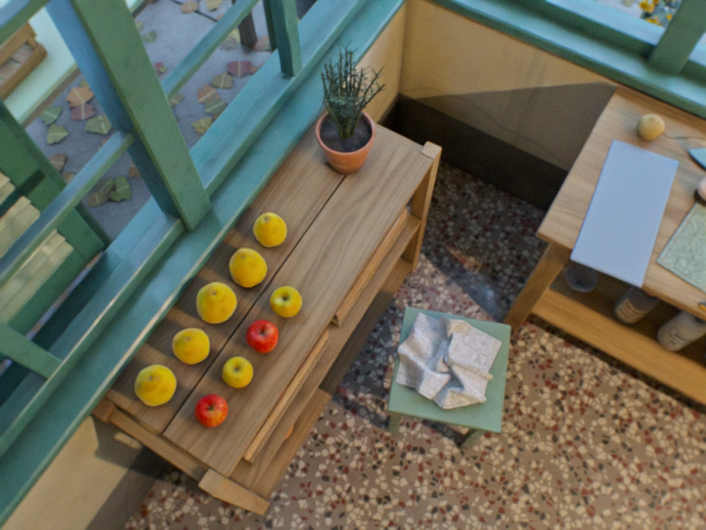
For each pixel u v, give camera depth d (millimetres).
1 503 1320
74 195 1176
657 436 2196
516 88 2102
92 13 961
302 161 1738
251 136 1661
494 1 1899
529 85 2061
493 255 2492
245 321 1544
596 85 1914
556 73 1960
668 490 2121
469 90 2233
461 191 2616
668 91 1755
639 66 1789
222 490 1416
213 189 1617
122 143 1225
